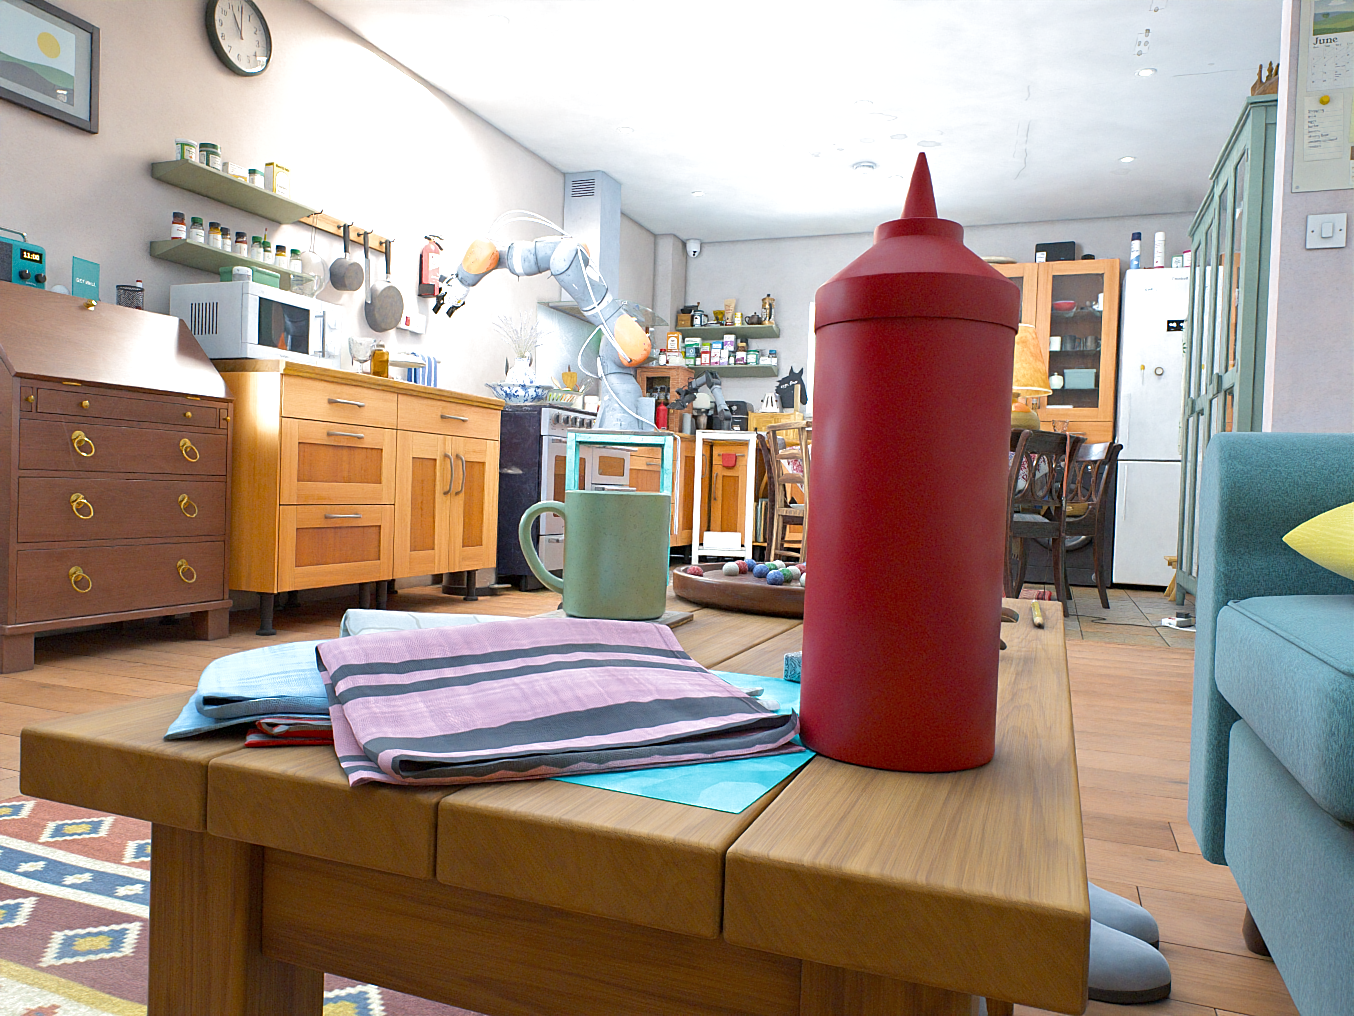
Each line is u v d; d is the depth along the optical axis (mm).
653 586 715
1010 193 6268
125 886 1241
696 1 3944
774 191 6395
